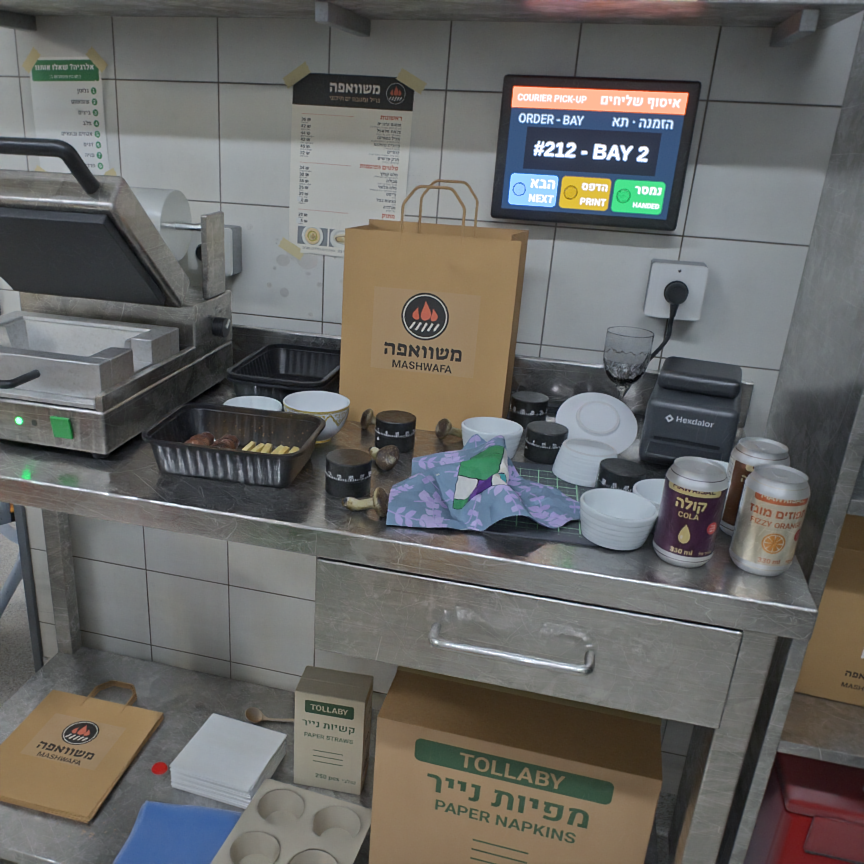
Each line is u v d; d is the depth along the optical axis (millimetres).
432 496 1054
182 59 1464
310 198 1493
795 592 922
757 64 1244
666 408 1214
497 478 1028
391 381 1332
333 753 1574
